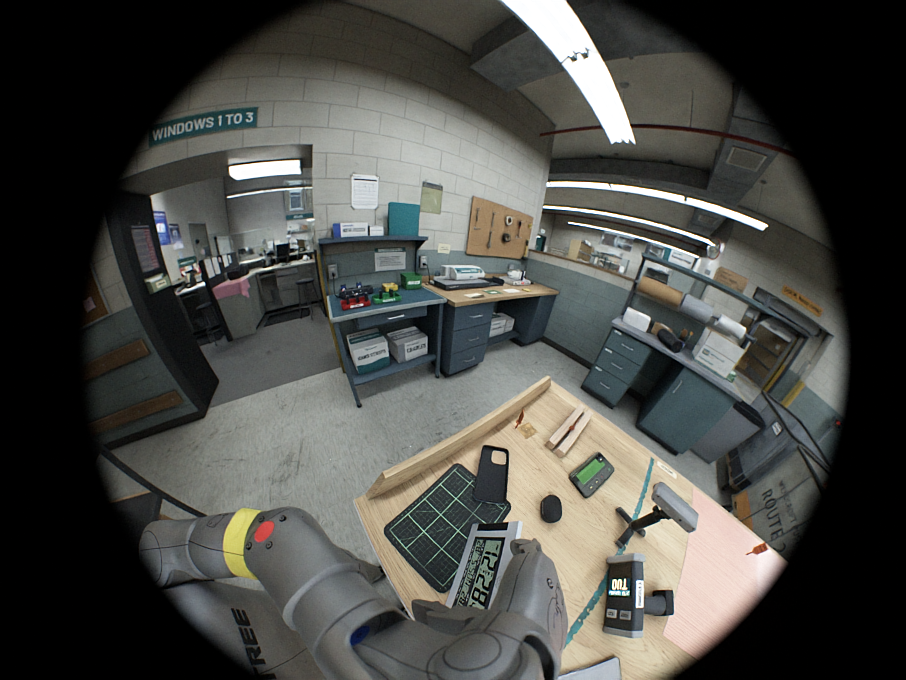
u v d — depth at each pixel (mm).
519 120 1410
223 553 51
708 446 1071
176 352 732
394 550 258
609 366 1683
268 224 4608
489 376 2105
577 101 1069
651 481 377
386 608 56
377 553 246
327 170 909
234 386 1344
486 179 1690
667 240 4312
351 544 692
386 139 996
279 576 50
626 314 1578
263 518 87
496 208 1951
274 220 4687
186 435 731
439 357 1856
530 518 334
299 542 77
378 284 1660
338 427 1318
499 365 2302
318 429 1258
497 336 2529
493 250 2267
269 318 2694
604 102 677
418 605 89
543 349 2771
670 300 1287
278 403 1352
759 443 585
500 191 1870
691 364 1034
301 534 84
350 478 1016
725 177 684
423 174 1335
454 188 1569
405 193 1353
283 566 57
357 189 1118
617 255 5981
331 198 1044
